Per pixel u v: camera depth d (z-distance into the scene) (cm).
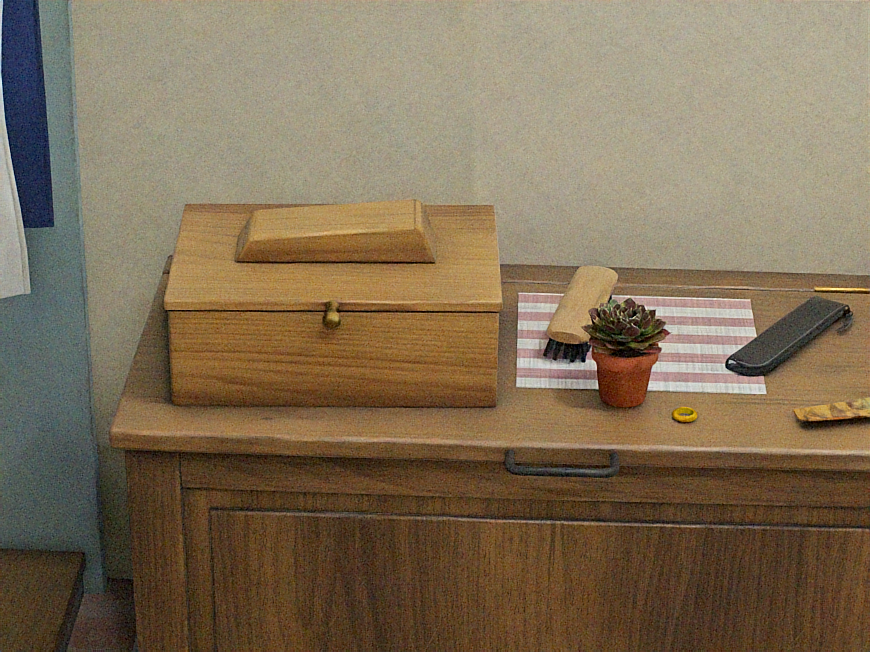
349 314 222.1
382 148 253.5
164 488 228.2
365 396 226.2
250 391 225.8
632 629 234.1
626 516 228.7
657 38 246.4
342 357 224.2
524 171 254.1
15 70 218.7
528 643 235.4
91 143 254.4
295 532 230.4
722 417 225.8
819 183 253.3
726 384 231.6
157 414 224.9
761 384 231.7
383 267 227.9
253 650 237.1
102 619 272.4
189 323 222.3
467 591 232.7
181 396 225.9
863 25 244.7
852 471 224.4
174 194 256.9
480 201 255.9
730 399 229.2
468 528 229.3
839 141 250.9
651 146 252.1
